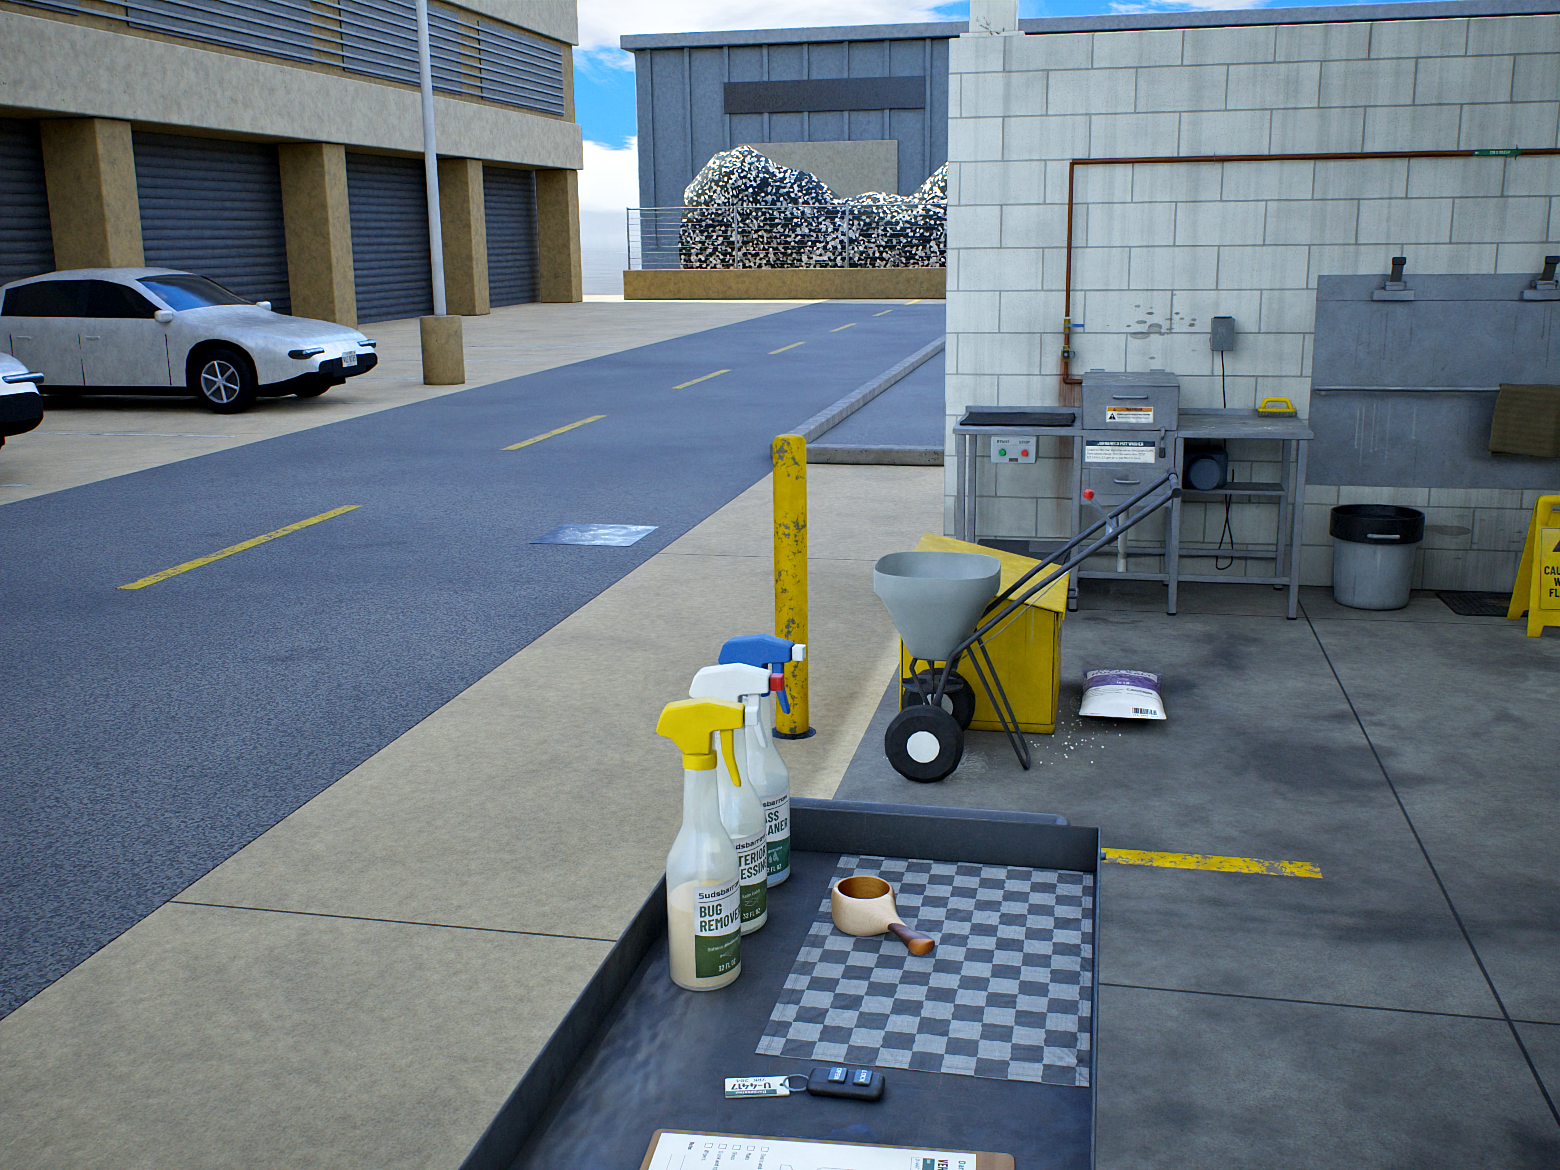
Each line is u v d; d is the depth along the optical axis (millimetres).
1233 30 6858
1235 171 6986
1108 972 3547
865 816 1939
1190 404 7257
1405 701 5540
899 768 4775
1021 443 6710
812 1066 1459
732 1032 1523
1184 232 7091
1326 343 7064
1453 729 5226
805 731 5251
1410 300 6946
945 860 1930
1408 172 6835
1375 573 6795
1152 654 6193
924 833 1928
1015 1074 1439
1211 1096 3035
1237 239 7049
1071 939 1711
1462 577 7169
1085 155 7109
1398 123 6799
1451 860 4148
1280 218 6990
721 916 1591
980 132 7185
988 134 7179
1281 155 6884
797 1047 1491
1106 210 7143
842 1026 1529
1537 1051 3185
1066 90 7063
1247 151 6957
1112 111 7041
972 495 7466
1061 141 7117
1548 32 6596
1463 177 6792
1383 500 7168
